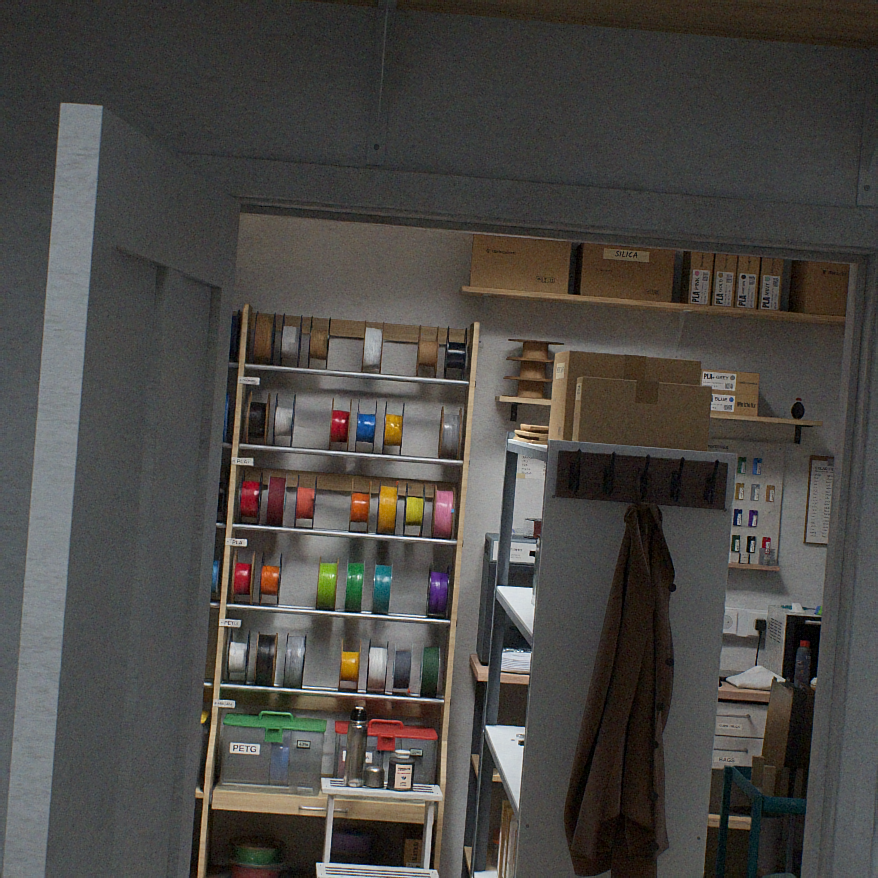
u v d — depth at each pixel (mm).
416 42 2881
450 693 7490
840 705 2919
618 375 4836
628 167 2895
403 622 7544
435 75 2883
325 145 2879
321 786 7132
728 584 7795
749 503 7780
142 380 2347
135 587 2384
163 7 2868
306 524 7733
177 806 2775
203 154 2861
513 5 2790
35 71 2863
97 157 1976
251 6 2872
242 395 7487
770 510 7784
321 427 7729
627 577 4478
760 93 2900
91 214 1977
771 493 7777
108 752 2320
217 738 7593
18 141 2863
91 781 2240
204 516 2770
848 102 2905
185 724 2774
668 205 2884
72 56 2864
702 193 2900
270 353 7496
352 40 2878
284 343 7514
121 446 2259
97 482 2082
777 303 7550
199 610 2787
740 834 5723
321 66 2877
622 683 4415
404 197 2872
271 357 7489
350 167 2867
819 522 7791
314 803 7337
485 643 7403
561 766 4572
